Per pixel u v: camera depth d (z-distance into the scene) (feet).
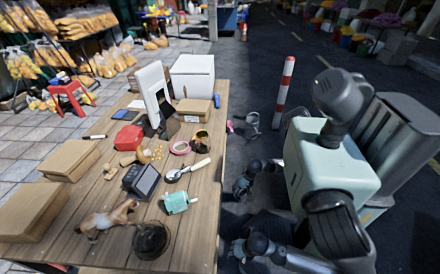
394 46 13.156
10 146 7.114
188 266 1.878
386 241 4.406
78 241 2.061
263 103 9.482
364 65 13.721
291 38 20.381
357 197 1.571
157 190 2.572
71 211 2.336
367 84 1.303
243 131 7.720
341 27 18.464
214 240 2.068
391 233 4.546
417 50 15.279
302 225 3.303
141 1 21.782
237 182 3.360
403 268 3.980
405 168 1.516
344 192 1.541
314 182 1.519
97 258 1.933
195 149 3.199
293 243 3.619
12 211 2.021
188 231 2.145
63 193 2.374
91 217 1.844
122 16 17.690
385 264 4.043
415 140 1.347
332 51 16.509
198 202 2.428
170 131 3.327
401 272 3.925
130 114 4.047
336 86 1.344
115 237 2.095
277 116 7.373
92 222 1.812
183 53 5.893
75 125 8.150
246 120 7.276
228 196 5.386
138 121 3.863
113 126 3.730
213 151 3.159
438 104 9.327
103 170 2.852
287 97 9.958
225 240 4.465
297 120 2.122
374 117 1.727
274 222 3.943
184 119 3.776
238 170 6.127
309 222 1.475
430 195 5.346
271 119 8.378
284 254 2.018
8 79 9.487
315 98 1.466
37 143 7.238
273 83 11.339
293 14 35.731
